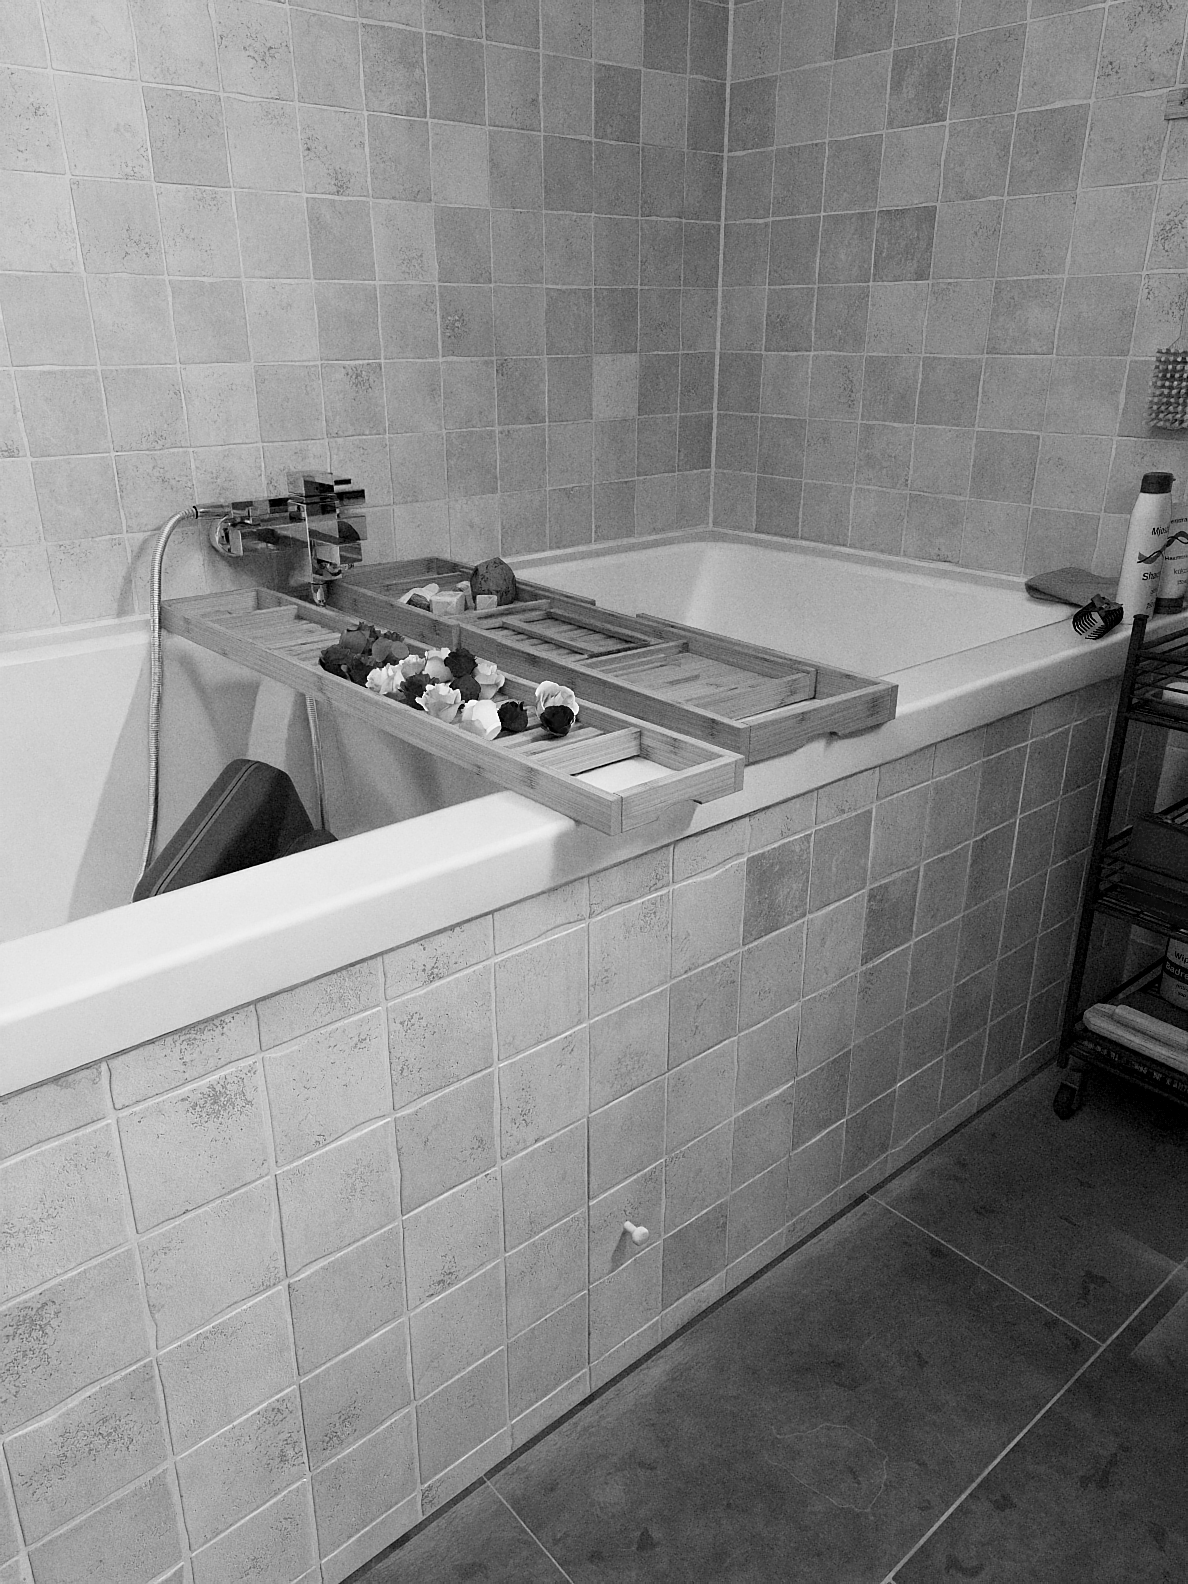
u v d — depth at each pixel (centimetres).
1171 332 159.1
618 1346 123.8
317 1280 93.4
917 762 129.8
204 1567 94.2
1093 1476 114.9
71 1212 77.6
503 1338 110.8
